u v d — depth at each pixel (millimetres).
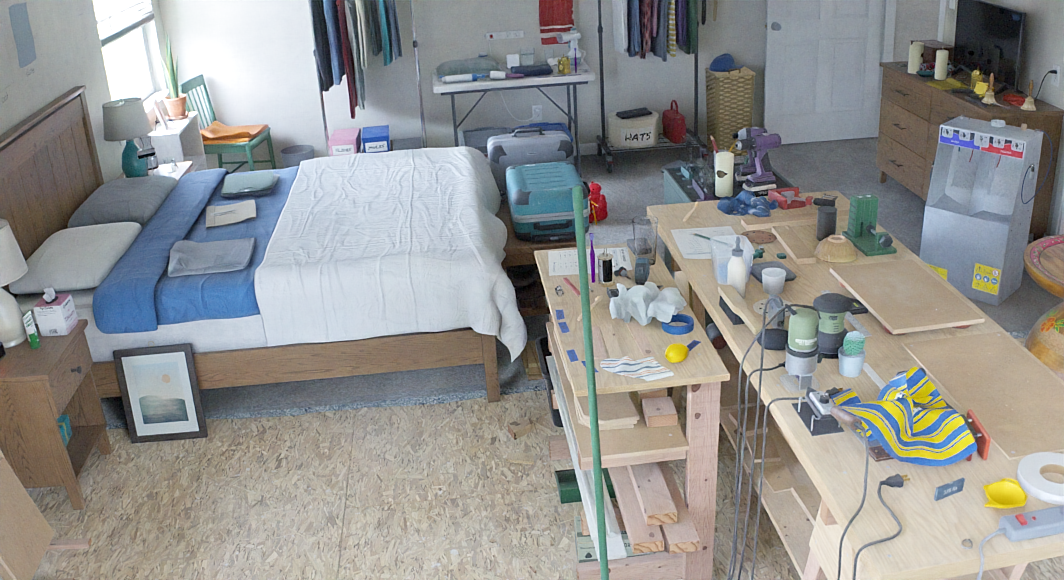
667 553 2955
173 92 6095
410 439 3801
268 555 3171
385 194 4499
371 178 4747
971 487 1920
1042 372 2310
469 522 3297
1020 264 4654
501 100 7047
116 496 3509
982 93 5020
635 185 6540
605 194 6400
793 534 2649
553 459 3615
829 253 3025
